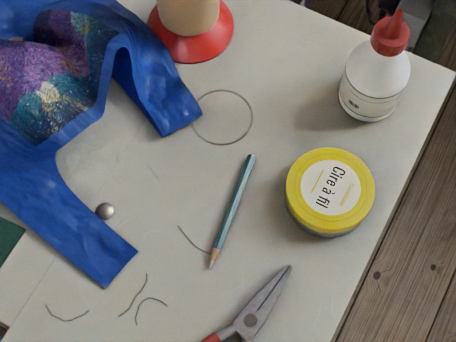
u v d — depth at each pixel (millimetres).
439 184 1568
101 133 708
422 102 724
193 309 640
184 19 691
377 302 1465
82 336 630
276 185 687
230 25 751
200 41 730
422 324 1448
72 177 689
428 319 1452
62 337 629
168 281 650
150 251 660
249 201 680
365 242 665
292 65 740
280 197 682
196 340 629
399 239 1518
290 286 648
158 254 659
